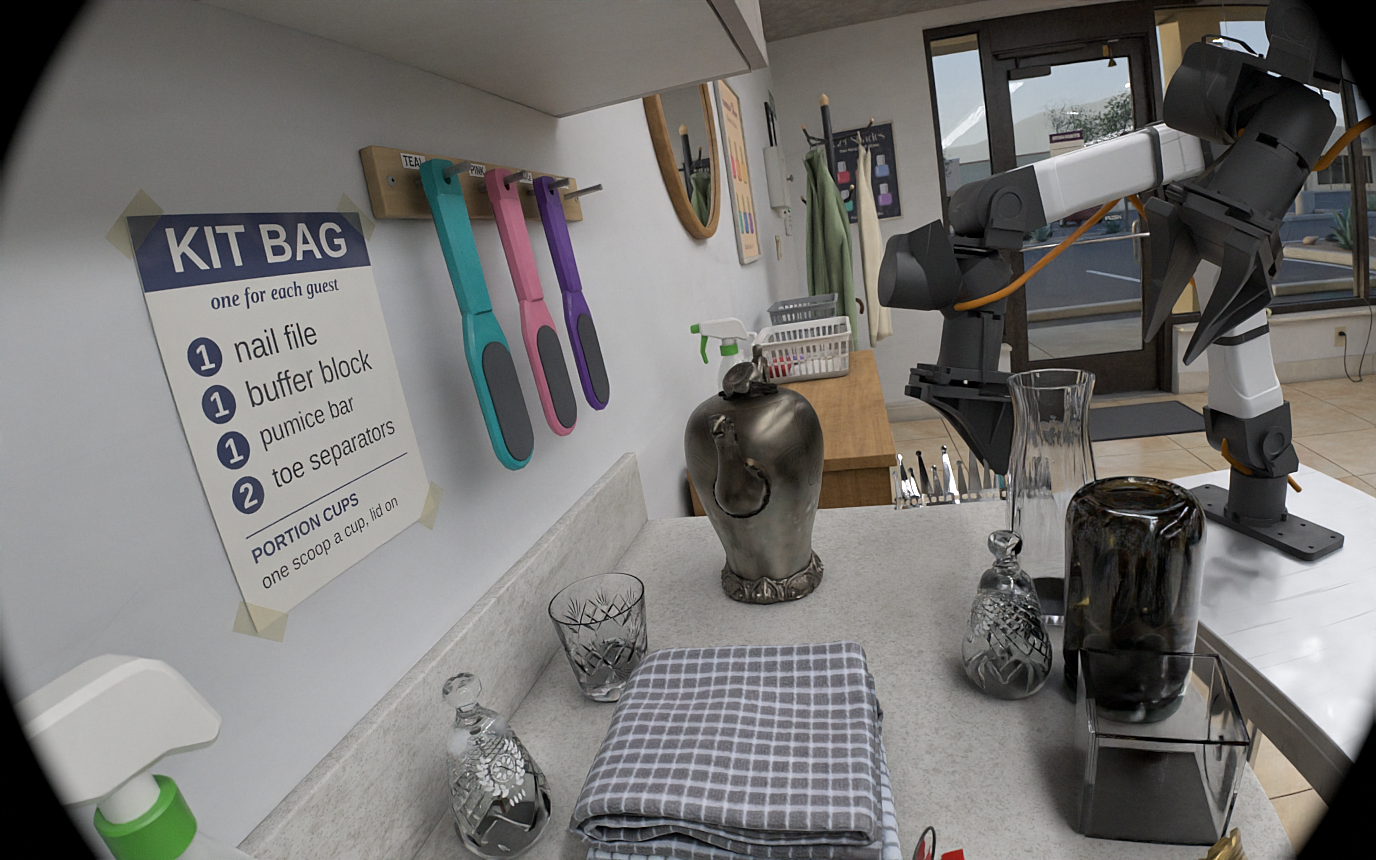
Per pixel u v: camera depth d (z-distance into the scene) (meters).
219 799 0.285
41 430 0.229
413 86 0.498
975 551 0.660
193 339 0.304
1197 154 0.556
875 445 1.051
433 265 0.510
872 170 3.775
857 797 0.322
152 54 0.281
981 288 0.589
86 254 0.252
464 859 0.386
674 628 0.617
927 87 3.585
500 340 0.513
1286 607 0.534
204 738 0.185
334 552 0.383
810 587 0.637
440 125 0.532
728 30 0.570
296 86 0.379
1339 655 0.453
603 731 0.491
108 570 0.252
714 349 1.489
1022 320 3.955
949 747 0.416
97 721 0.153
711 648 0.448
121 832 0.152
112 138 0.263
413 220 0.489
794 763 0.350
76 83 0.240
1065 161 0.565
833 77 3.684
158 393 0.285
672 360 1.144
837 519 0.792
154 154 0.286
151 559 0.273
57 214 0.237
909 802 0.379
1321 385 3.380
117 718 0.159
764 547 0.616
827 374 1.593
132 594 0.261
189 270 0.303
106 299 0.261
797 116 3.790
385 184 0.440
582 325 0.664
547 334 0.587
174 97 0.296
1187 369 3.668
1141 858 0.304
